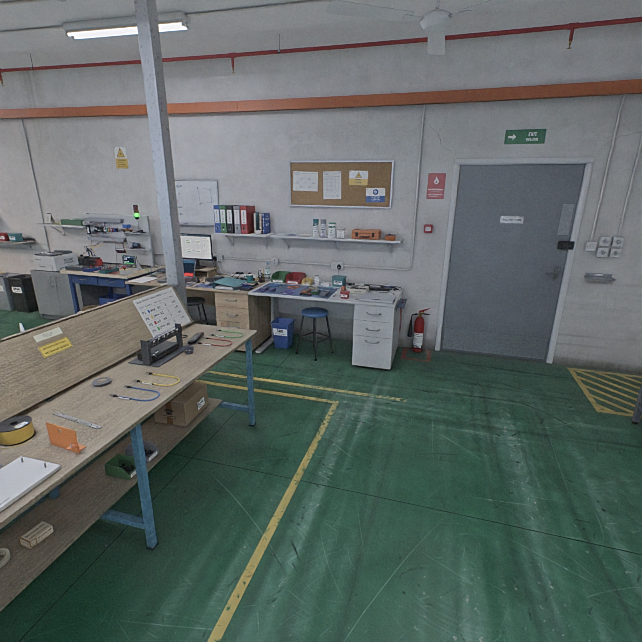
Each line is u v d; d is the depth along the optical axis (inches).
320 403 141.78
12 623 70.65
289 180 184.90
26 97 210.67
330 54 165.94
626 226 155.44
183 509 94.89
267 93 177.16
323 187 181.79
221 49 169.47
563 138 152.72
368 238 173.41
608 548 86.47
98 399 80.52
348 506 96.25
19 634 68.97
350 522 91.70
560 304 169.20
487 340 182.29
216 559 82.39
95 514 84.45
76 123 207.17
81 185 217.26
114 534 88.11
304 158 180.91
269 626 70.14
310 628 69.90
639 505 98.37
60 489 91.28
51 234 232.44
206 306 218.11
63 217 226.65
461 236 172.50
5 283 235.51
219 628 69.77
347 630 69.66
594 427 130.00
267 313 196.74
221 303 179.11
